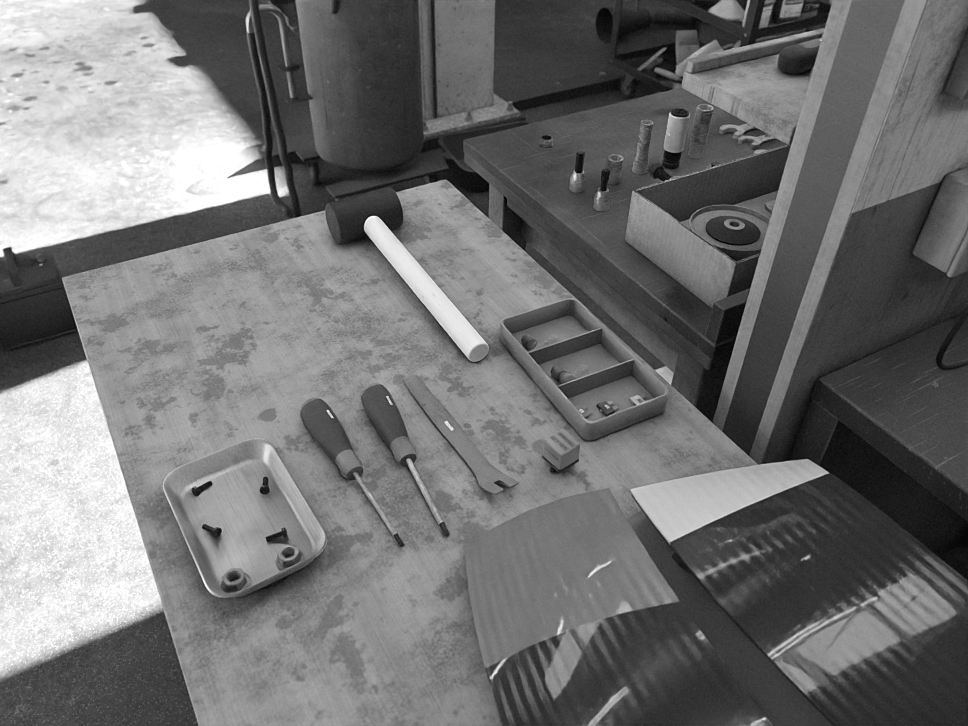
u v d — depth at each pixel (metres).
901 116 0.644
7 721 1.481
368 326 1.006
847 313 0.794
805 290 0.762
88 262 2.600
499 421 0.882
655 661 0.548
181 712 1.496
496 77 3.812
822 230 0.723
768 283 0.802
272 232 1.168
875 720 0.533
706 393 1.022
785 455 0.920
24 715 1.489
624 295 1.034
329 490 0.806
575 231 1.088
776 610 0.585
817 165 0.705
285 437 0.860
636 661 0.551
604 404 0.893
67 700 1.511
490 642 0.609
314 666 0.665
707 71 0.810
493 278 1.088
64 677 1.545
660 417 0.891
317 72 2.520
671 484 0.751
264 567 0.727
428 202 1.239
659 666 0.545
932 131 0.679
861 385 0.831
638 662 0.550
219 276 1.083
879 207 0.708
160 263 1.104
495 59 3.984
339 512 0.785
